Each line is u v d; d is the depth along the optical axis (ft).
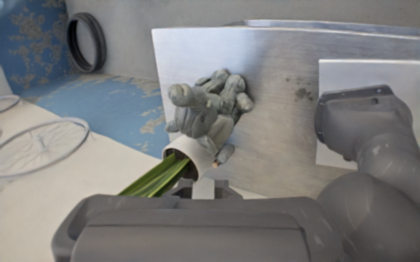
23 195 2.486
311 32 1.549
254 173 2.341
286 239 0.171
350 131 1.327
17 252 1.797
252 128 2.131
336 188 0.681
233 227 0.180
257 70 1.879
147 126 4.094
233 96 1.867
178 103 1.262
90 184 2.708
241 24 3.871
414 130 1.388
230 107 1.844
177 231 0.171
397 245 0.505
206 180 2.750
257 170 2.304
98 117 4.540
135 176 2.855
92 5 6.838
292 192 2.190
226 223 0.183
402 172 0.854
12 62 6.333
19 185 2.652
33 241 1.913
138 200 0.549
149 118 4.388
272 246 0.164
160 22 5.723
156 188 1.760
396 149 0.950
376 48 1.367
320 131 1.743
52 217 2.196
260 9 4.370
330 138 1.501
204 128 1.572
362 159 1.090
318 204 0.548
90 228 0.171
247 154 2.286
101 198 0.540
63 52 7.860
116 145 3.550
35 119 4.597
